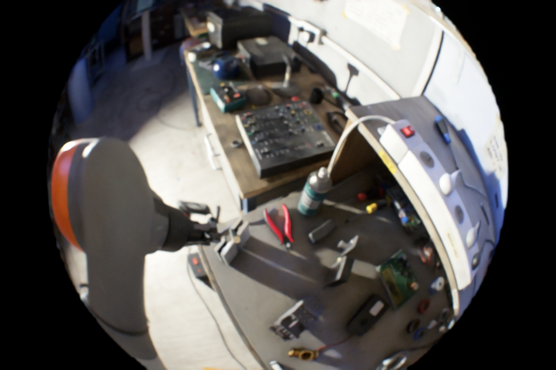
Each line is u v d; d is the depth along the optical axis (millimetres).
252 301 500
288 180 720
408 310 481
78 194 114
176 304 1092
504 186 254
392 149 386
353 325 448
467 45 129
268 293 516
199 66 1023
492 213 341
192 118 1918
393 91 694
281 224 624
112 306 102
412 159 345
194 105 1662
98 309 84
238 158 730
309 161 719
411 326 428
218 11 1059
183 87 2173
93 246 108
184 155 1693
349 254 589
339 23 783
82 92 1558
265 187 687
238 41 1046
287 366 393
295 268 559
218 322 1075
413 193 355
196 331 1011
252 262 558
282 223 626
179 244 303
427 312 462
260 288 522
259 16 1018
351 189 706
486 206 356
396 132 367
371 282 543
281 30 1218
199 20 1363
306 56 1119
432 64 470
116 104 2010
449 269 274
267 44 1040
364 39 712
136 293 137
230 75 911
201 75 974
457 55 337
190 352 901
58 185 107
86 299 81
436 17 176
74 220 115
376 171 757
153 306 1043
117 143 165
